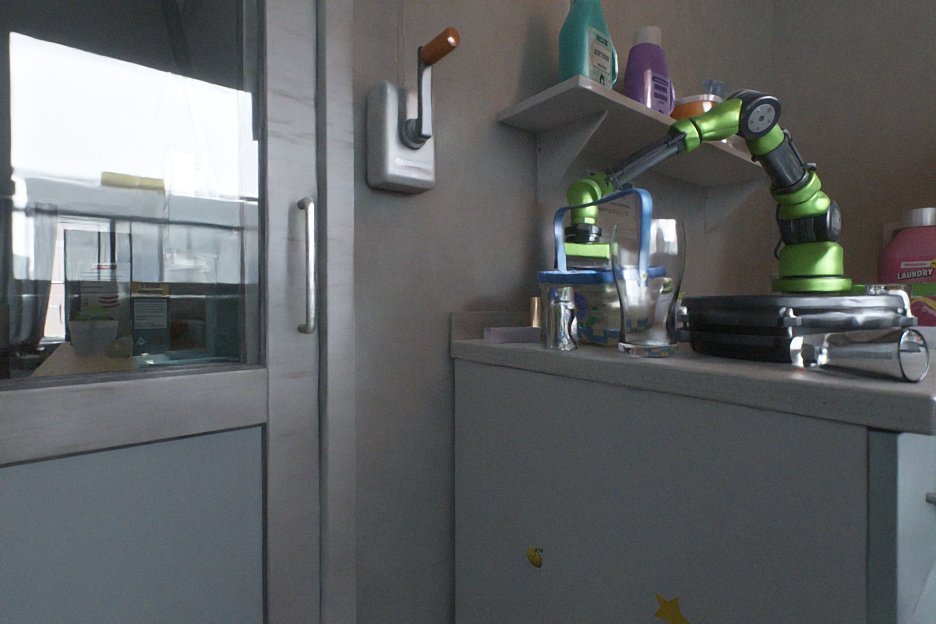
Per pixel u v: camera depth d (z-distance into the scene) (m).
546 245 0.974
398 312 0.755
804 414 0.404
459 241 0.832
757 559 0.437
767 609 0.430
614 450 0.558
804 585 0.408
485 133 0.867
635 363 0.532
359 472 0.715
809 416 0.404
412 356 0.772
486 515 0.746
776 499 0.424
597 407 0.577
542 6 0.961
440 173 0.805
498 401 0.721
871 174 1.519
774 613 0.426
